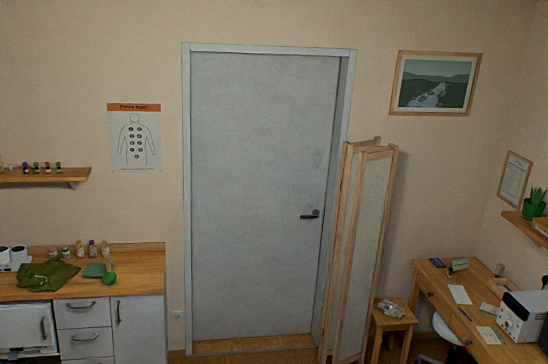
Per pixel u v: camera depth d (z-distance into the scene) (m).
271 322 3.692
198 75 2.892
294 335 3.774
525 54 3.025
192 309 3.526
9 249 2.846
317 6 2.720
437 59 2.954
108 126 2.778
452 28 2.899
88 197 2.925
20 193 2.846
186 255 3.177
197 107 2.965
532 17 2.957
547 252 2.864
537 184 2.938
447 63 2.975
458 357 3.648
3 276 2.761
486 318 2.854
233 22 2.678
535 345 2.654
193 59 2.852
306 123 3.122
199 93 2.934
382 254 3.451
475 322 2.812
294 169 3.233
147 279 2.815
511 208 3.173
